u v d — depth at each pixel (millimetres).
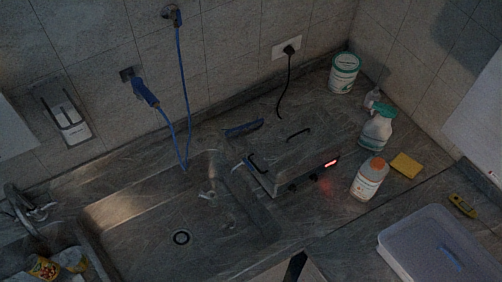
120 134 1836
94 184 1892
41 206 1781
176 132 1995
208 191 2043
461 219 1831
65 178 1860
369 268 1743
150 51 1545
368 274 1733
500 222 1826
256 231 2065
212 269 1988
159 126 1926
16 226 1810
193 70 1740
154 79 1670
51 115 1340
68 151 1758
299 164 1683
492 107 1157
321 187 1891
